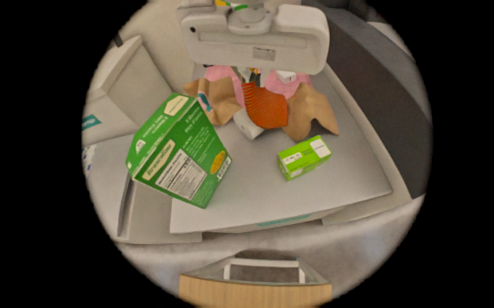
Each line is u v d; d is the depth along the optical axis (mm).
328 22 386
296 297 293
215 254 807
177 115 177
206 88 420
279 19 154
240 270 754
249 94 273
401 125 237
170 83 749
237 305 293
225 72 543
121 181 400
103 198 374
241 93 471
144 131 170
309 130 343
